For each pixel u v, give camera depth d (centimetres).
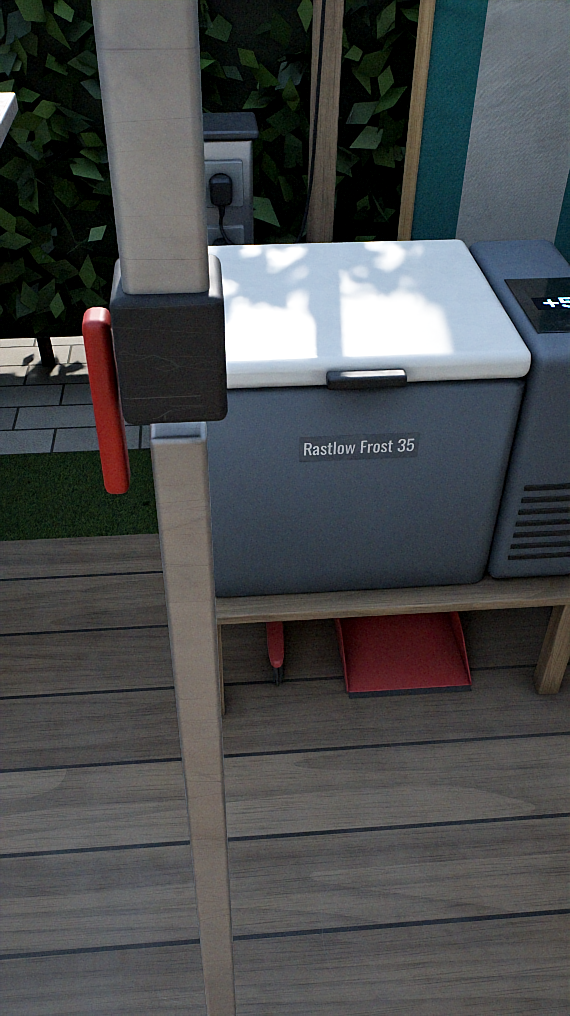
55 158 184.6
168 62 28.1
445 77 154.6
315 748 144.2
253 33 173.0
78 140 182.7
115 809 135.4
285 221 197.1
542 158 165.4
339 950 119.6
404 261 134.1
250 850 130.5
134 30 27.4
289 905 124.2
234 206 152.4
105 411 36.9
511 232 174.2
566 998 115.1
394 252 136.6
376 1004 114.4
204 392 35.2
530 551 135.2
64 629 163.5
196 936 120.8
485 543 133.7
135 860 129.1
